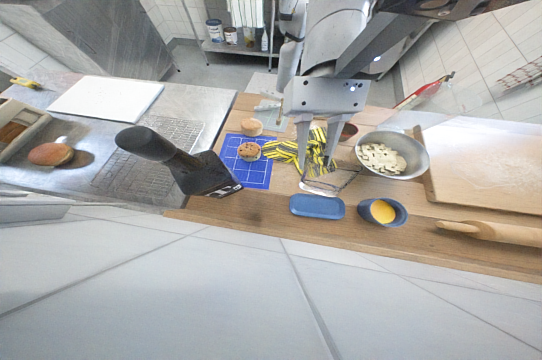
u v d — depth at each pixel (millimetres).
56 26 881
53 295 65
